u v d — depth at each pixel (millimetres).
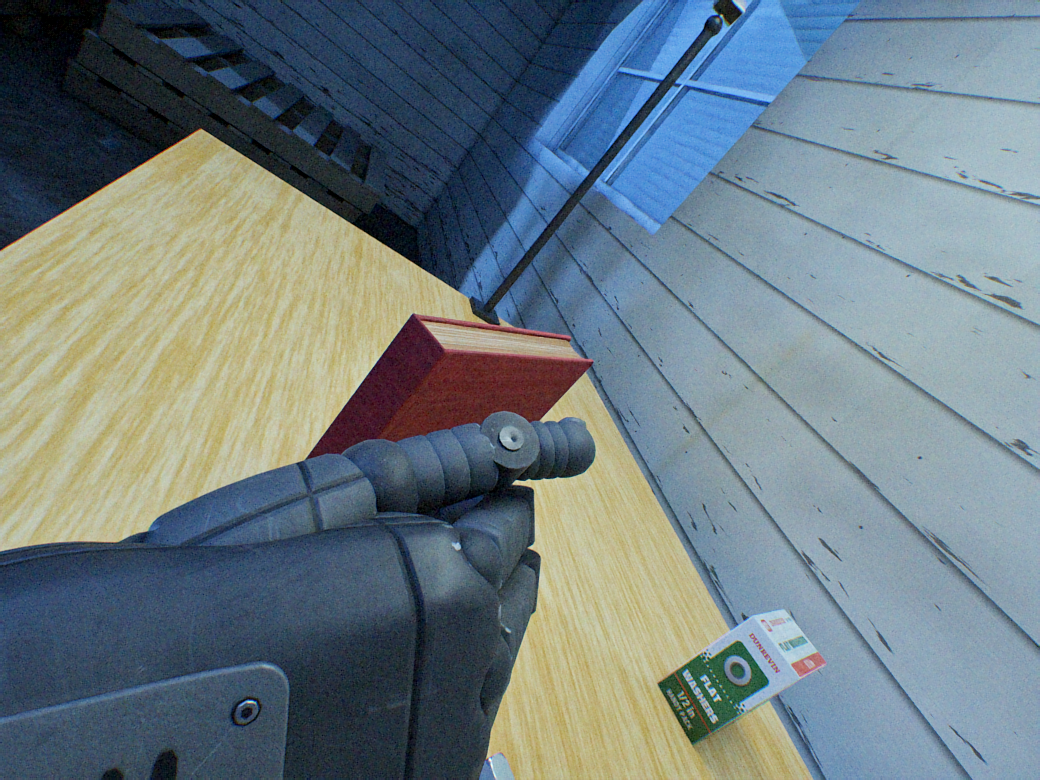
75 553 68
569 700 417
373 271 819
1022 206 754
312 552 77
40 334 353
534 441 116
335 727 71
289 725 68
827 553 748
